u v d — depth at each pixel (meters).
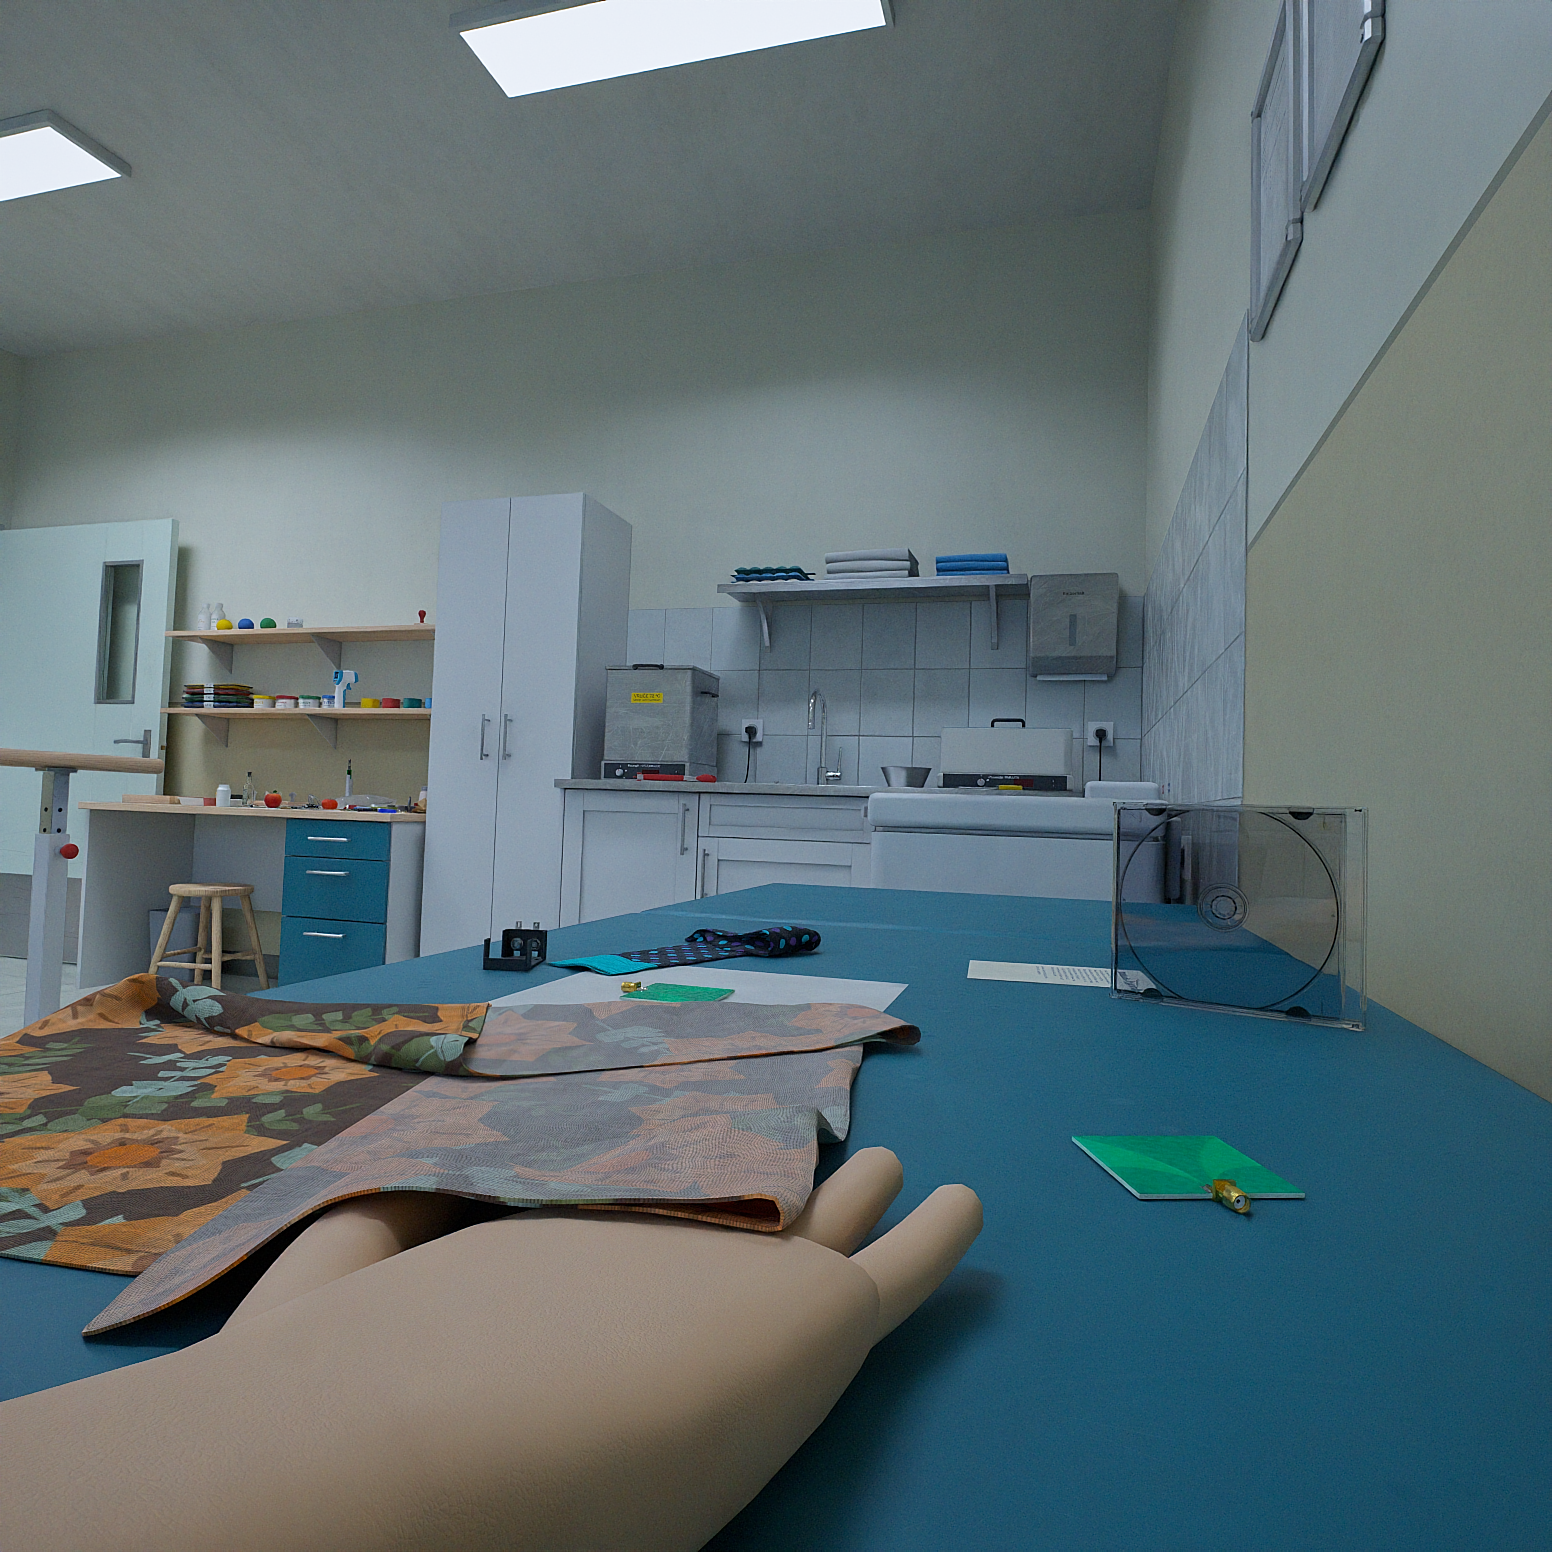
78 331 4.652
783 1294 0.168
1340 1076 0.442
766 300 3.846
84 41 2.832
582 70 2.843
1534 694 0.556
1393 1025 0.562
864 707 3.654
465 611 3.666
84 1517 0.086
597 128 3.150
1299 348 1.152
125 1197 0.262
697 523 3.881
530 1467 0.116
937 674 3.585
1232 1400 0.189
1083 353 3.500
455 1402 0.118
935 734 3.576
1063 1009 0.581
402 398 4.298
